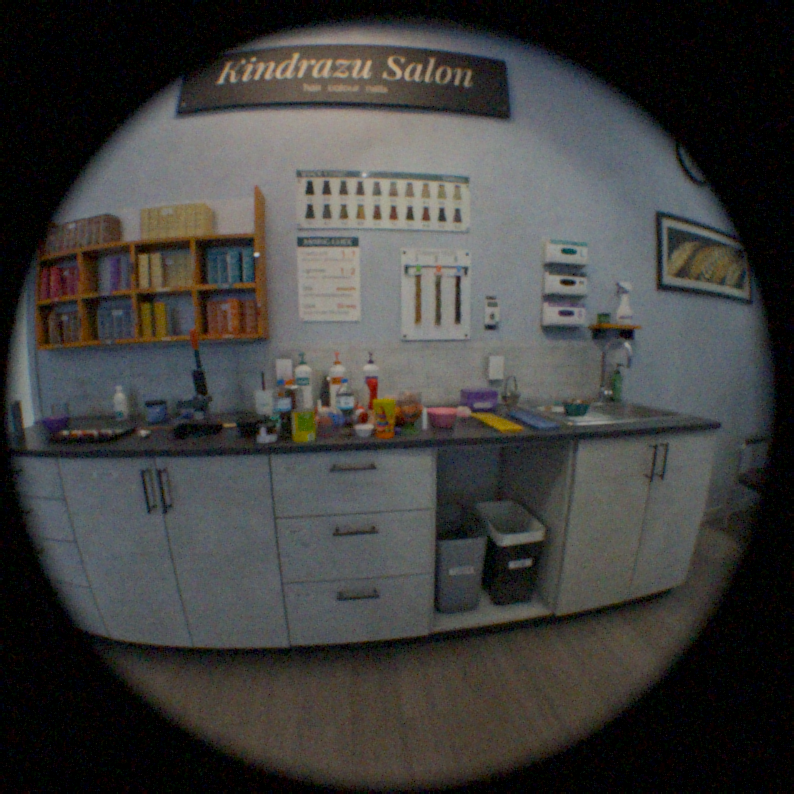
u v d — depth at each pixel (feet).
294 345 5.362
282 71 4.571
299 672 3.947
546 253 5.532
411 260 5.332
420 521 3.907
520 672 3.870
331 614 3.975
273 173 4.932
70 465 3.341
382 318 5.478
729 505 6.373
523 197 5.418
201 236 4.563
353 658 4.194
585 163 5.432
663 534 4.406
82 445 3.456
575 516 4.150
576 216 5.567
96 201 4.626
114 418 5.028
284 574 3.822
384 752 2.940
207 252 4.988
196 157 4.743
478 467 6.011
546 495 4.596
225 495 3.599
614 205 5.610
